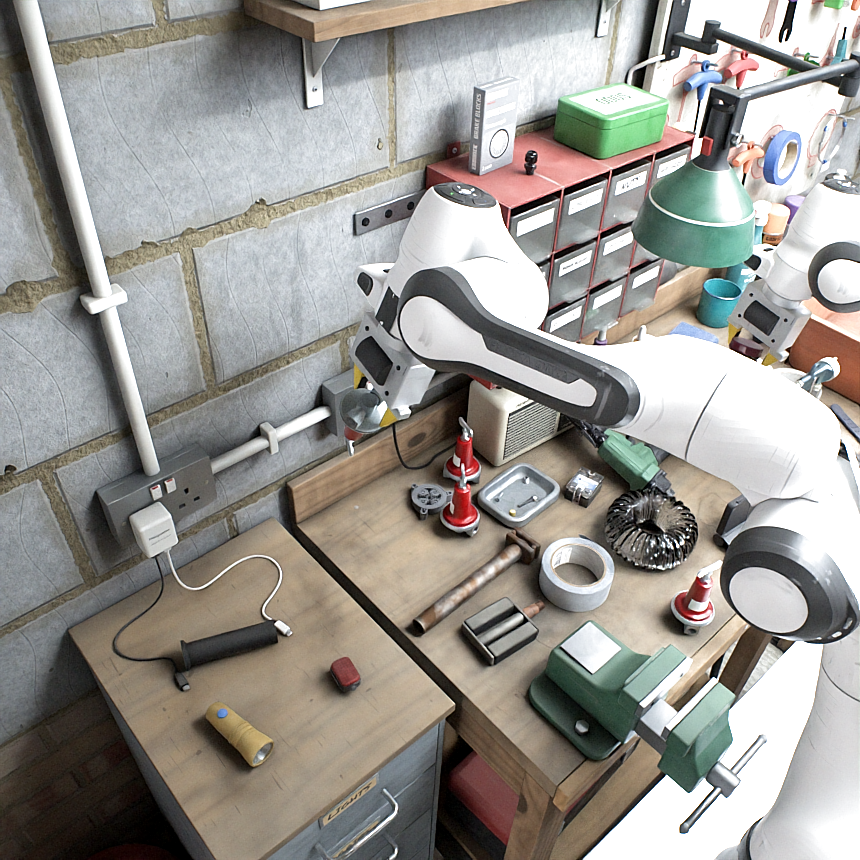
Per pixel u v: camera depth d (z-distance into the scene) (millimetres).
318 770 969
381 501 1354
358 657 1092
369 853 1166
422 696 1051
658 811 1151
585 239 1181
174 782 949
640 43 1288
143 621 1119
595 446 1401
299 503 1281
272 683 1056
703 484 1416
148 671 1060
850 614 662
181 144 852
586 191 1180
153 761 967
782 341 1271
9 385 862
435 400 1428
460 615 1187
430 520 1326
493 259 819
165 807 1287
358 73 956
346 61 936
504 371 745
